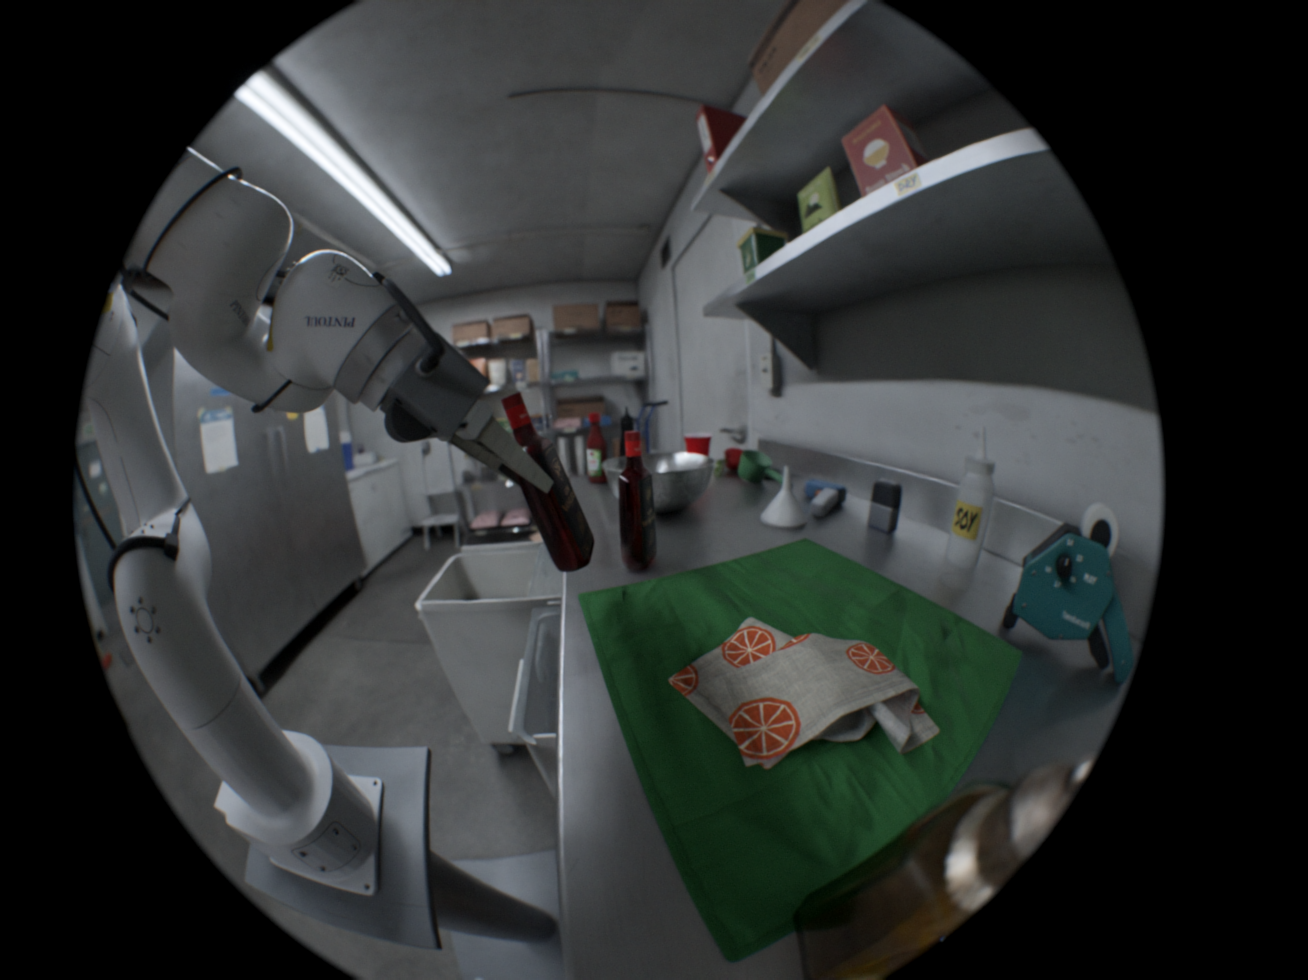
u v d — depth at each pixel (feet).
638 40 1.178
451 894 0.461
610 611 1.091
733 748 0.532
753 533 1.674
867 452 2.063
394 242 4.671
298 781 0.288
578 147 3.224
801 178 1.656
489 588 3.359
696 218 4.292
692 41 1.124
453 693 3.799
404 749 0.722
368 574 7.251
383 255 4.998
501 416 9.812
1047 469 0.610
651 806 0.423
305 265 0.345
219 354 0.277
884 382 1.780
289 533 4.035
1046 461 0.614
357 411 8.967
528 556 3.337
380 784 0.551
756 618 0.970
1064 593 0.283
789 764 0.458
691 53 1.326
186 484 1.665
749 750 0.506
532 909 0.926
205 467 2.066
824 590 1.056
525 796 2.396
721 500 2.307
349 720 2.843
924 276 1.101
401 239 4.664
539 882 1.420
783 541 1.534
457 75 1.303
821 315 2.294
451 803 2.142
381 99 1.160
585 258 7.532
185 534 0.254
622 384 10.080
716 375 4.853
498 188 3.976
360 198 2.678
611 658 0.859
